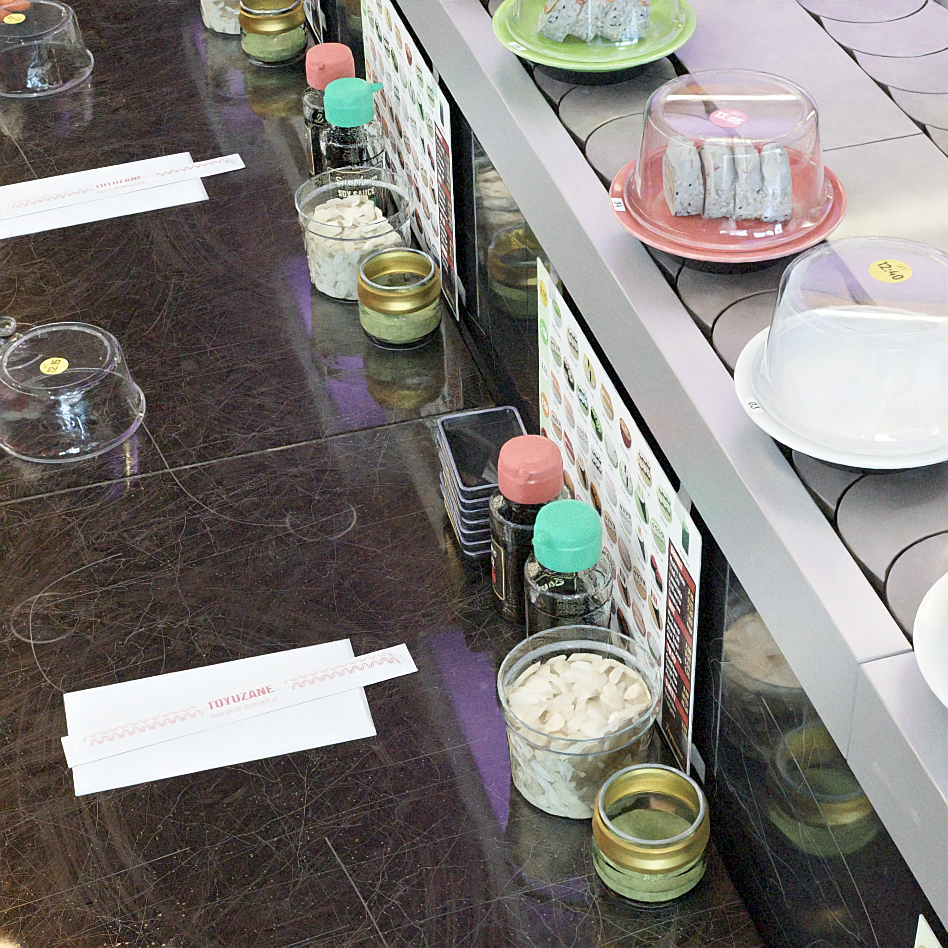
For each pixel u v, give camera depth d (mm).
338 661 1424
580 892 1252
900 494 1045
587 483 1418
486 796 1318
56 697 1406
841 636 957
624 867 1213
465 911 1244
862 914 1065
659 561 1276
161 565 1514
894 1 1506
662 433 1179
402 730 1369
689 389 1118
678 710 1304
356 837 1294
